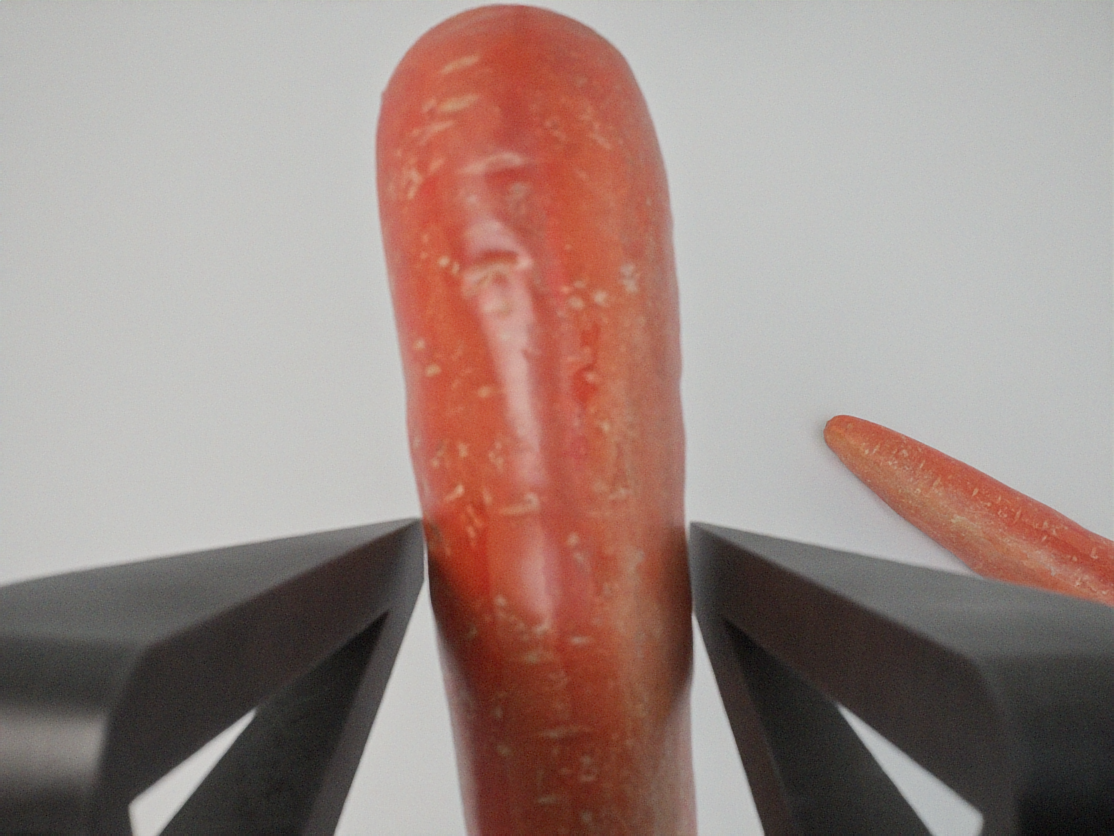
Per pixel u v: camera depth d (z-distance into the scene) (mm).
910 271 384
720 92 409
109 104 396
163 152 389
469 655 110
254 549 94
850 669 76
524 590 105
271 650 77
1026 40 424
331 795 96
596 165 109
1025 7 430
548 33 112
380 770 316
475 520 108
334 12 415
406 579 122
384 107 118
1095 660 58
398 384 360
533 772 106
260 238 378
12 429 349
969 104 412
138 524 340
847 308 378
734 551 109
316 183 387
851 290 380
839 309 378
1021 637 63
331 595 92
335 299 371
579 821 105
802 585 87
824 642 82
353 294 372
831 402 365
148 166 387
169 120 394
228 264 374
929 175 399
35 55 402
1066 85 417
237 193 384
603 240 108
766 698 104
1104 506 355
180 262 374
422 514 119
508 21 112
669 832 109
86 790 53
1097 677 57
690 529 129
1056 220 394
